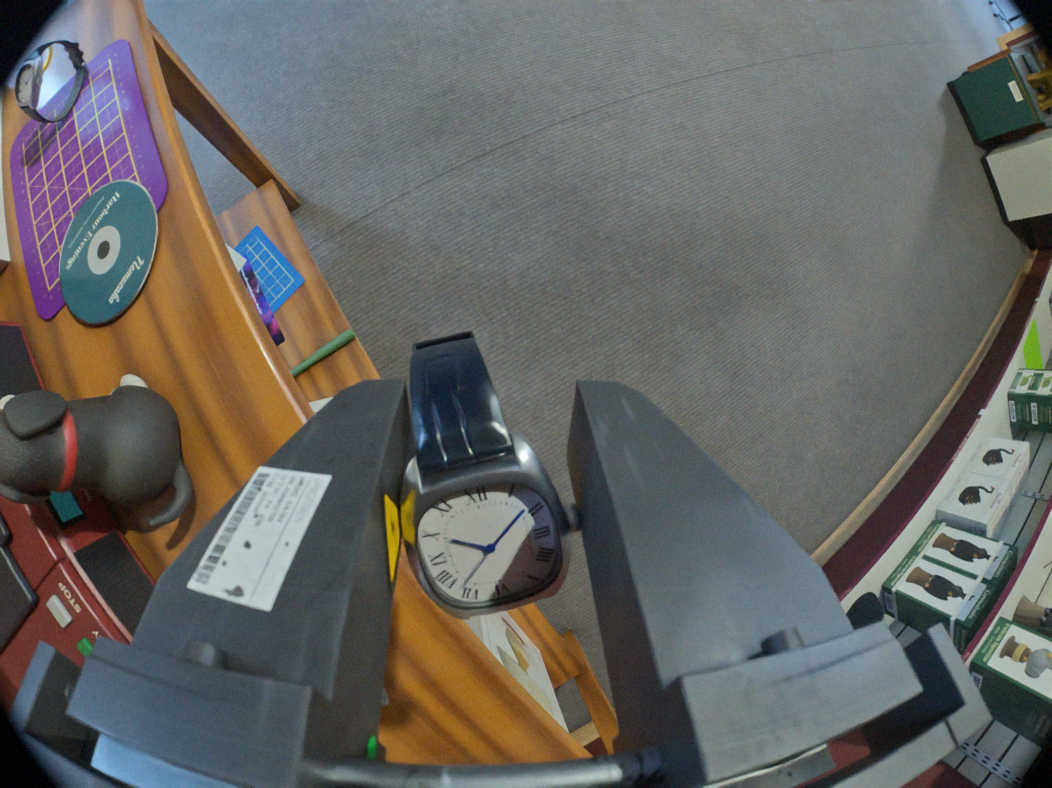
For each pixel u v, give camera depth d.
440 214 0.993
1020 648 0.384
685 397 1.154
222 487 0.256
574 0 1.006
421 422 0.087
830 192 1.230
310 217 0.929
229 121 0.520
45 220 0.197
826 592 0.055
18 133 0.171
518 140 1.015
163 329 0.239
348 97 0.915
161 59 0.307
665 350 1.132
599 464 0.080
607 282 1.088
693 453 0.083
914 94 1.353
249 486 0.066
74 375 0.221
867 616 0.768
